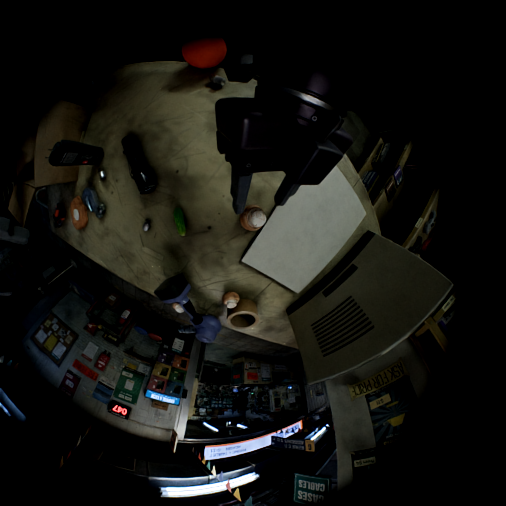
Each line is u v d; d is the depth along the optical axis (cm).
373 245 13.1
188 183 17.4
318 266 23.3
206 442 98.7
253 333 47.2
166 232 24.1
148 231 24.0
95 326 135.7
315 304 25.9
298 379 299.9
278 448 73.4
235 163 5.7
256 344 256.7
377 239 12.0
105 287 189.2
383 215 27.6
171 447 68.4
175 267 29.9
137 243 26.2
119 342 155.0
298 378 302.5
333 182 11.5
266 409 313.8
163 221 22.4
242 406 405.4
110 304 172.2
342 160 8.3
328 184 12.1
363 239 15.8
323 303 23.6
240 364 281.2
